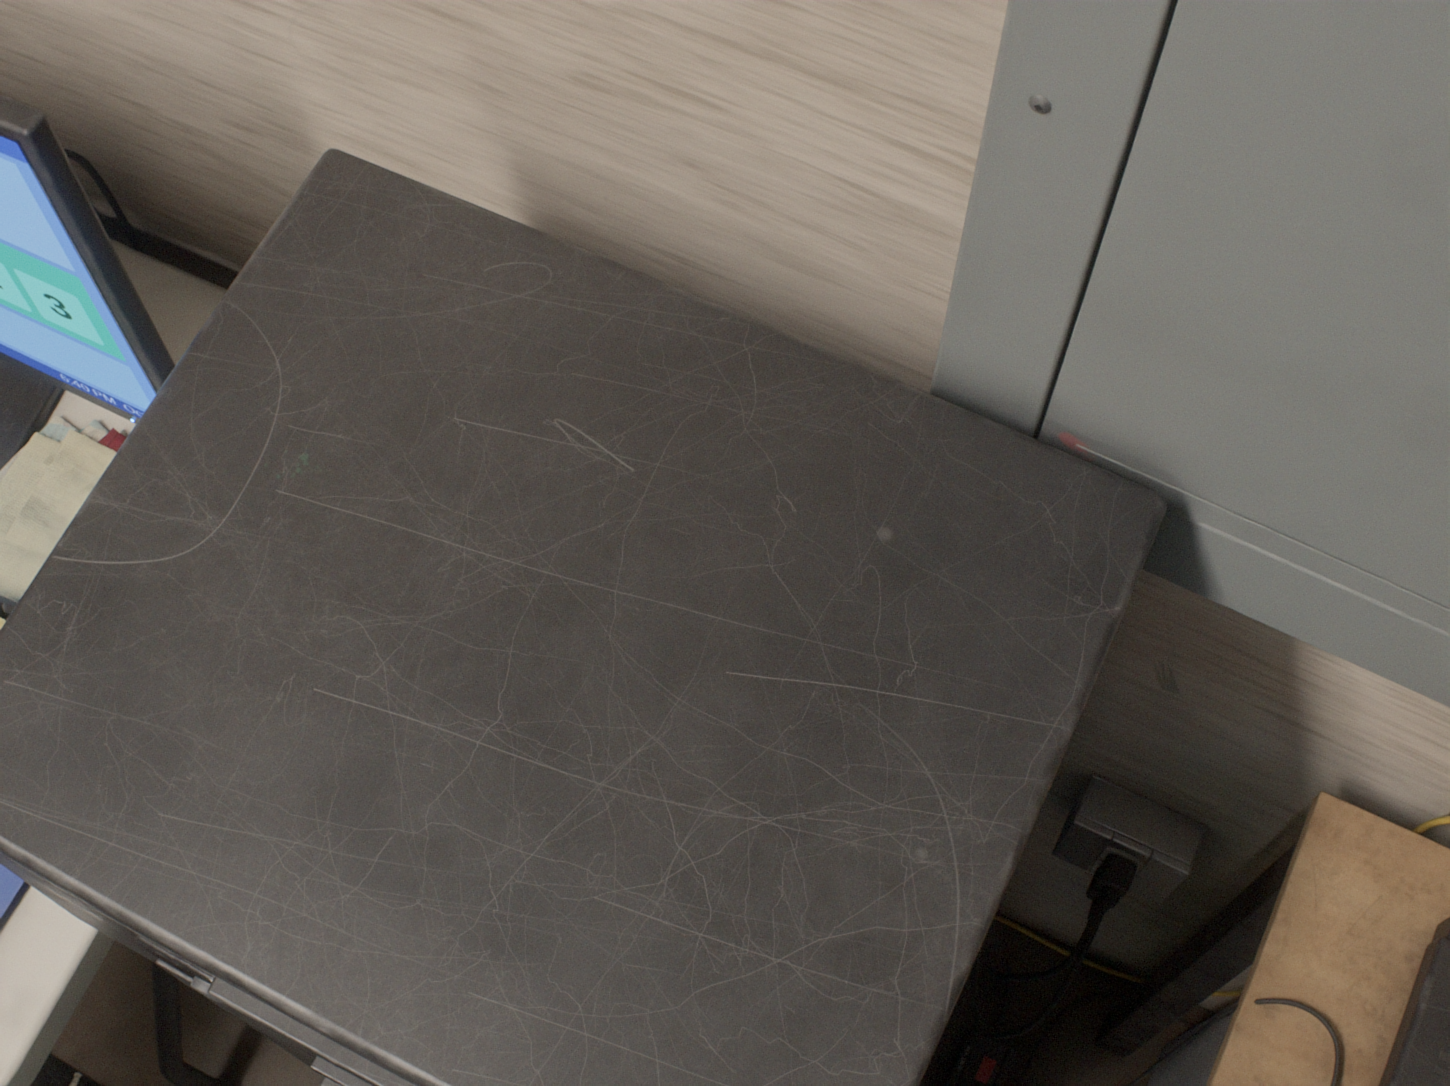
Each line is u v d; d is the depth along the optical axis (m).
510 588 0.780
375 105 1.059
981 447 0.806
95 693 0.761
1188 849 1.413
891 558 0.785
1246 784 1.316
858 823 0.737
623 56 0.903
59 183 0.915
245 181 1.229
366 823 0.738
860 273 0.976
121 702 0.760
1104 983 1.869
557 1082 0.695
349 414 0.815
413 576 0.783
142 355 1.076
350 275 0.846
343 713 0.757
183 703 0.759
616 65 0.913
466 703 0.759
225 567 0.785
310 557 0.787
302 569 0.784
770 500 0.796
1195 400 0.750
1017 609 0.775
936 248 0.923
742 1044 0.701
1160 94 0.603
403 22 0.967
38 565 1.240
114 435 1.284
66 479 1.267
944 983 0.710
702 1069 0.697
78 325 1.081
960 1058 1.807
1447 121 0.547
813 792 0.742
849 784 0.744
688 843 0.734
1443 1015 1.069
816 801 0.741
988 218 0.711
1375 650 0.856
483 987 0.711
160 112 1.196
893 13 0.782
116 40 1.134
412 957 0.715
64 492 1.263
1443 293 0.617
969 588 0.779
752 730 0.753
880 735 0.752
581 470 0.803
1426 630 0.817
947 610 0.775
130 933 0.787
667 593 0.779
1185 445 0.783
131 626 0.774
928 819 0.737
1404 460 0.714
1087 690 0.761
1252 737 1.243
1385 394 0.683
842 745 0.751
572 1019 0.705
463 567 0.784
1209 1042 1.593
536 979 0.712
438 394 0.819
